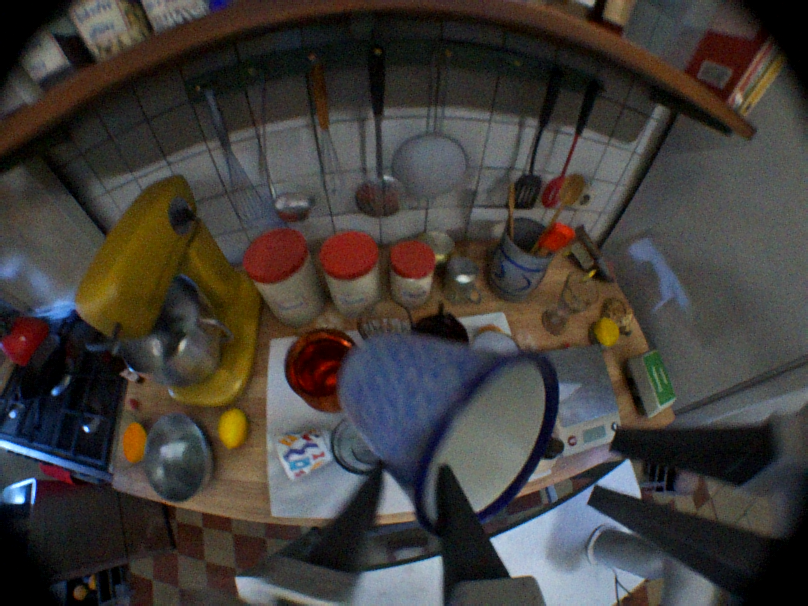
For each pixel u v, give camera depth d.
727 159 0.268
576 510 0.471
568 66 0.329
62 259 0.407
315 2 0.121
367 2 0.128
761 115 0.174
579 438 0.408
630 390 0.480
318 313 0.580
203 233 0.442
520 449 0.133
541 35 0.189
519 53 0.316
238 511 0.348
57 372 0.393
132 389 0.449
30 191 0.239
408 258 0.520
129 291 0.242
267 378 0.502
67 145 0.245
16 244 0.303
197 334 0.359
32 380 0.368
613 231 0.699
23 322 0.395
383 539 0.959
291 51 0.282
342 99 0.384
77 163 0.283
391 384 0.120
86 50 0.109
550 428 0.126
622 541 0.333
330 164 0.493
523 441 0.134
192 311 0.480
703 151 0.317
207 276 0.470
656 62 0.144
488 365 0.092
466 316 0.591
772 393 0.215
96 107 0.227
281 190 0.521
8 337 0.341
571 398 0.448
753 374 0.260
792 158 0.150
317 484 0.380
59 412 0.383
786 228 0.186
